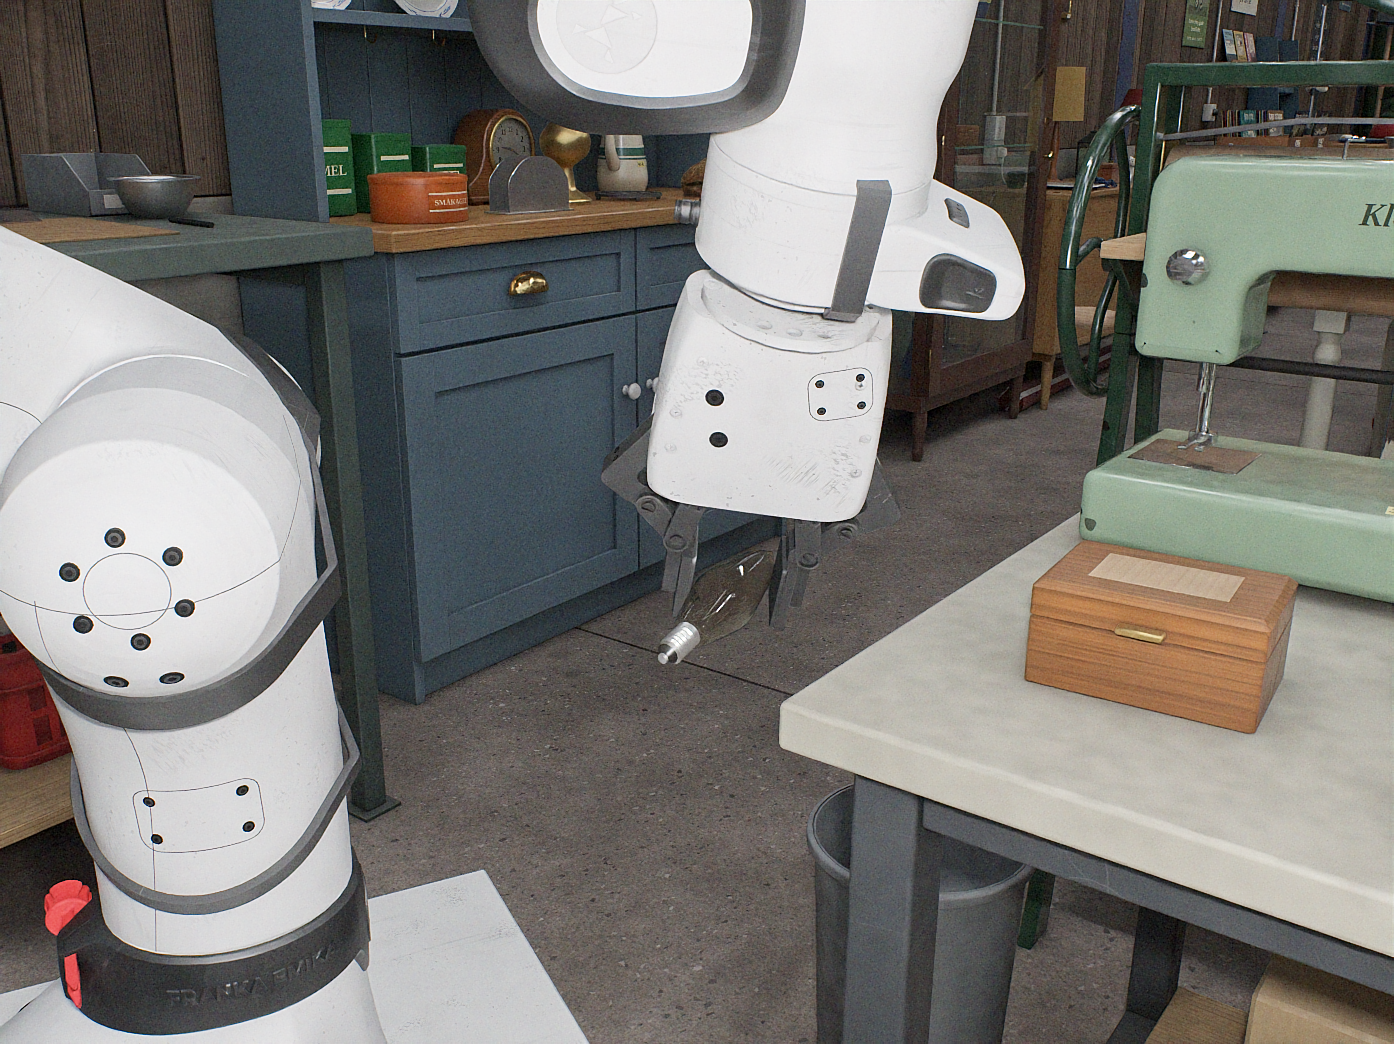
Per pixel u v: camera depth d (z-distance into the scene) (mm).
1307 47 8317
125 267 1496
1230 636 638
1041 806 599
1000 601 819
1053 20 4166
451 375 2271
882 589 2974
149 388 465
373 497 2307
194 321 565
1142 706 672
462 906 819
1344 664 729
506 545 2480
